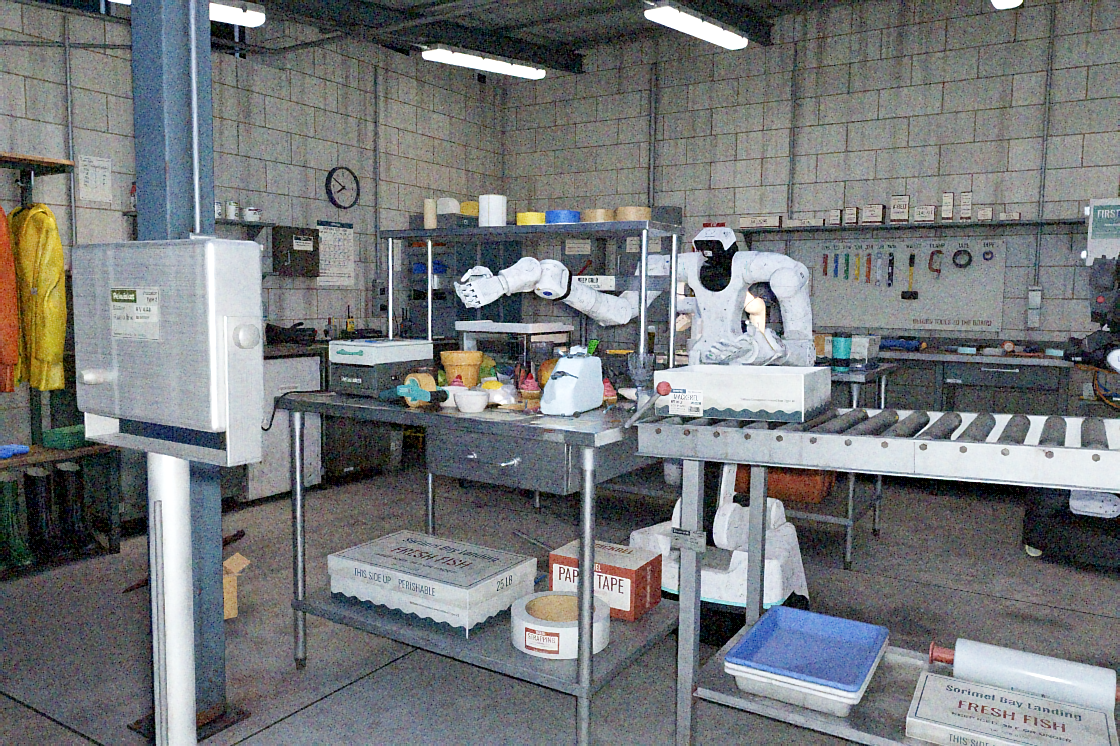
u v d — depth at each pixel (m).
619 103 6.796
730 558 2.884
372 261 6.141
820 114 5.961
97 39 4.360
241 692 2.505
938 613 3.207
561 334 5.144
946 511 4.751
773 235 6.199
